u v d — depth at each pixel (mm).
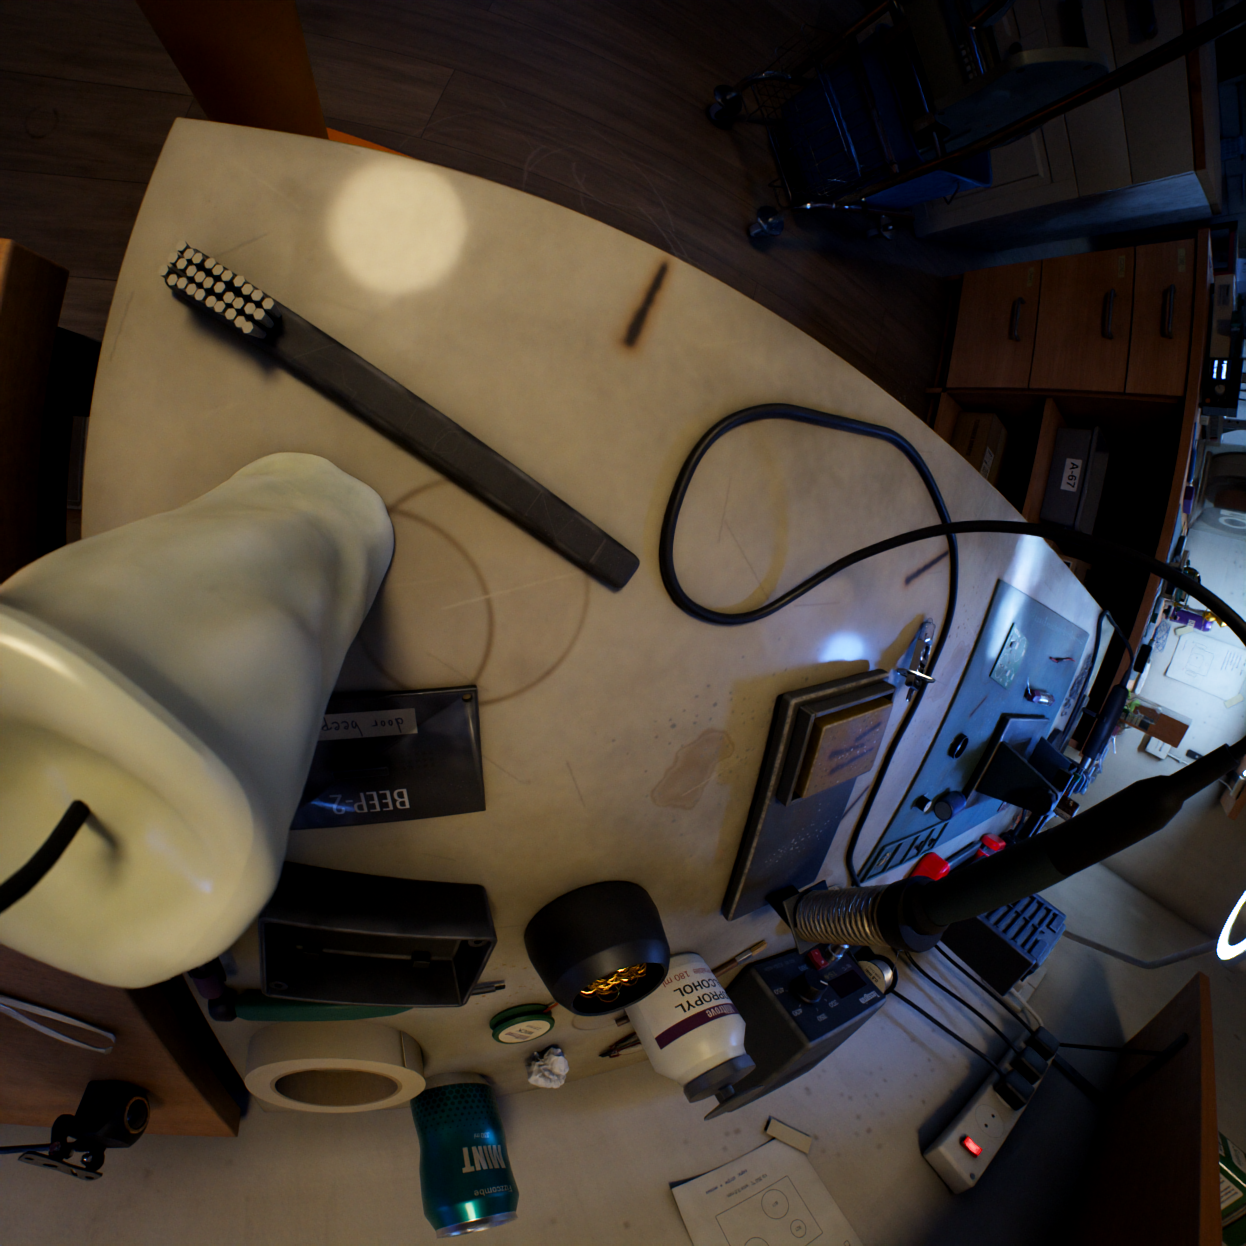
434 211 99
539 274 116
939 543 226
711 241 812
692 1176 237
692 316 137
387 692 139
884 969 385
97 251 402
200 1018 217
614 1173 235
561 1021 251
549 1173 227
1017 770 334
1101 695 933
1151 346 555
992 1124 238
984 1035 379
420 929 144
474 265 109
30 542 79
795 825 236
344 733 135
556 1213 194
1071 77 224
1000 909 376
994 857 130
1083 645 454
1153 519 822
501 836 176
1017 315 837
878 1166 234
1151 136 346
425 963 174
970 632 275
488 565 140
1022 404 939
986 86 278
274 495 86
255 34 156
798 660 206
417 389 116
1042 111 269
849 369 167
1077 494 833
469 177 98
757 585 182
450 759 153
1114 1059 292
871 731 210
